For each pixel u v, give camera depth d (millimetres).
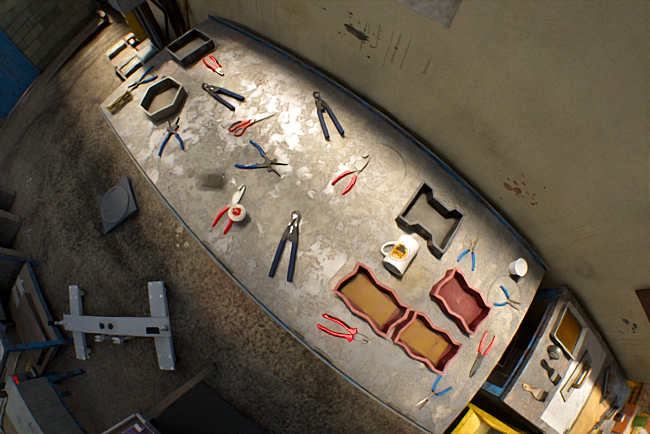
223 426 1172
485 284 899
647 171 321
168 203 943
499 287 896
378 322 854
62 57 2339
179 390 976
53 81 2243
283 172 1003
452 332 848
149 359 1457
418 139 1095
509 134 705
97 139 1938
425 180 1011
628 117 310
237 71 1149
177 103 1056
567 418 640
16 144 1949
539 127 590
